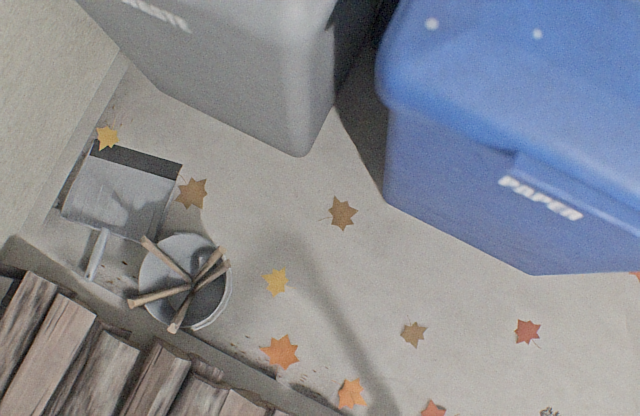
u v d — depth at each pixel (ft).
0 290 5.440
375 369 5.322
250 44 3.106
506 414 5.254
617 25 2.440
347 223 5.514
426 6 2.488
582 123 2.396
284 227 5.527
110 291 5.437
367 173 5.607
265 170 5.614
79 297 5.429
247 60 3.393
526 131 2.423
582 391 5.282
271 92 3.787
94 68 5.568
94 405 4.621
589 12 2.449
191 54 3.842
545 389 5.287
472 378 5.306
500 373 5.311
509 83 2.421
